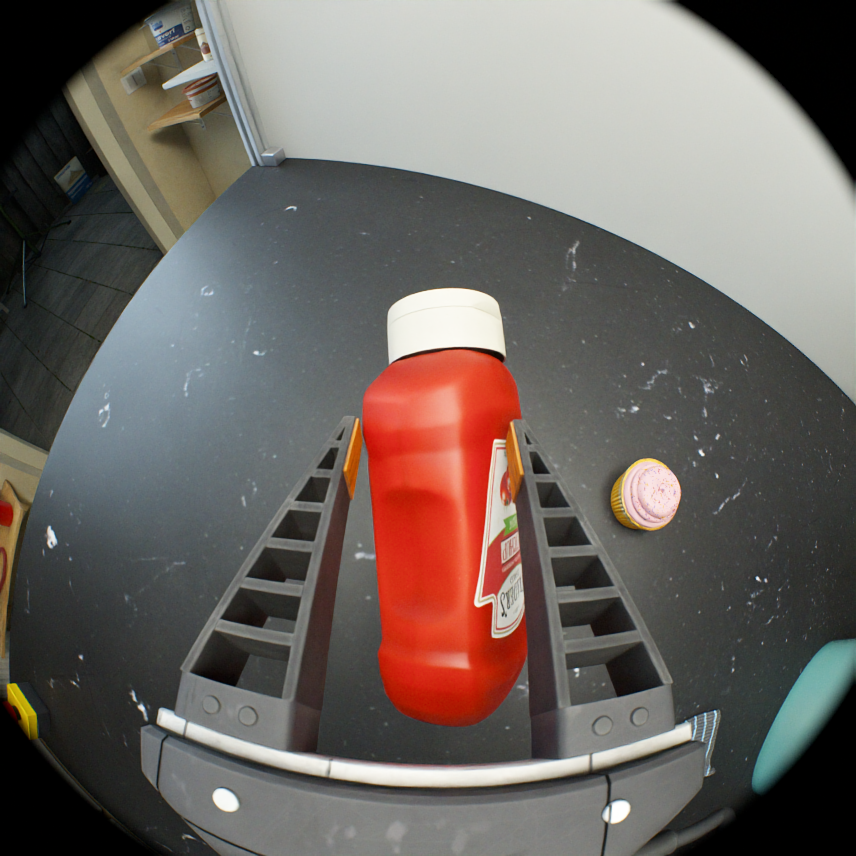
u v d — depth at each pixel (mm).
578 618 88
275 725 56
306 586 83
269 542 92
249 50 290
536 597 87
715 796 178
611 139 299
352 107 383
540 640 79
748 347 367
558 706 60
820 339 320
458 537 117
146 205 966
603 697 257
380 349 370
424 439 120
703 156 248
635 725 53
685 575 288
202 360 377
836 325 278
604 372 357
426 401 120
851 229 158
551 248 412
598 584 88
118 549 309
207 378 369
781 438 325
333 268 408
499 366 143
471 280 396
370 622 291
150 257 1590
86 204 2041
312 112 404
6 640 545
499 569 129
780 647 242
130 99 547
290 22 243
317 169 485
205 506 325
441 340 137
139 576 300
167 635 282
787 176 187
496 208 437
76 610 282
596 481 322
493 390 132
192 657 65
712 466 321
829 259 219
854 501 284
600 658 78
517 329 374
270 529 95
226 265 423
